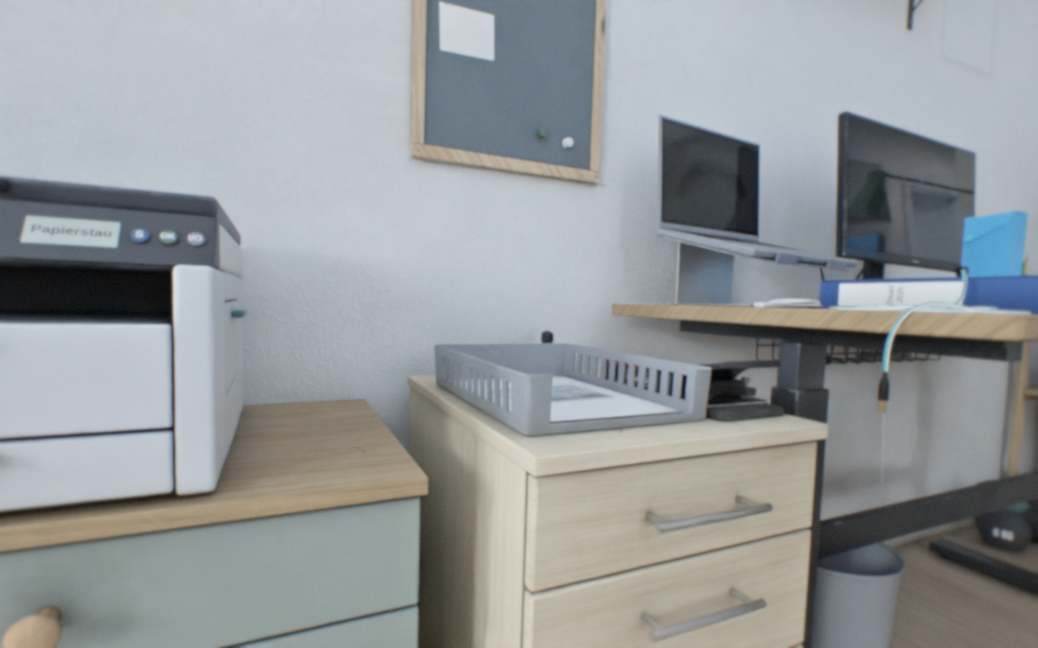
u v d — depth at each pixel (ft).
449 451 2.280
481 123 3.126
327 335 2.875
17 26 2.249
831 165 4.534
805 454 2.032
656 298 3.825
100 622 1.348
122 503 1.393
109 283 1.992
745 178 3.755
